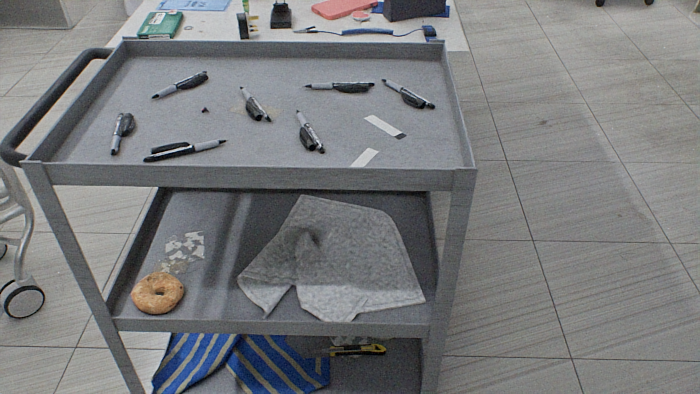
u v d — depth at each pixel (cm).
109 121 89.4
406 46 104.3
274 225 120.0
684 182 206.4
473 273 171.6
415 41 114.8
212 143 82.8
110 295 101.2
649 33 310.0
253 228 119.3
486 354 149.2
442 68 103.4
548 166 214.3
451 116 90.4
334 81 99.7
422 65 104.5
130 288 106.4
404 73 102.0
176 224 120.3
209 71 102.8
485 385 142.0
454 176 73.8
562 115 243.2
